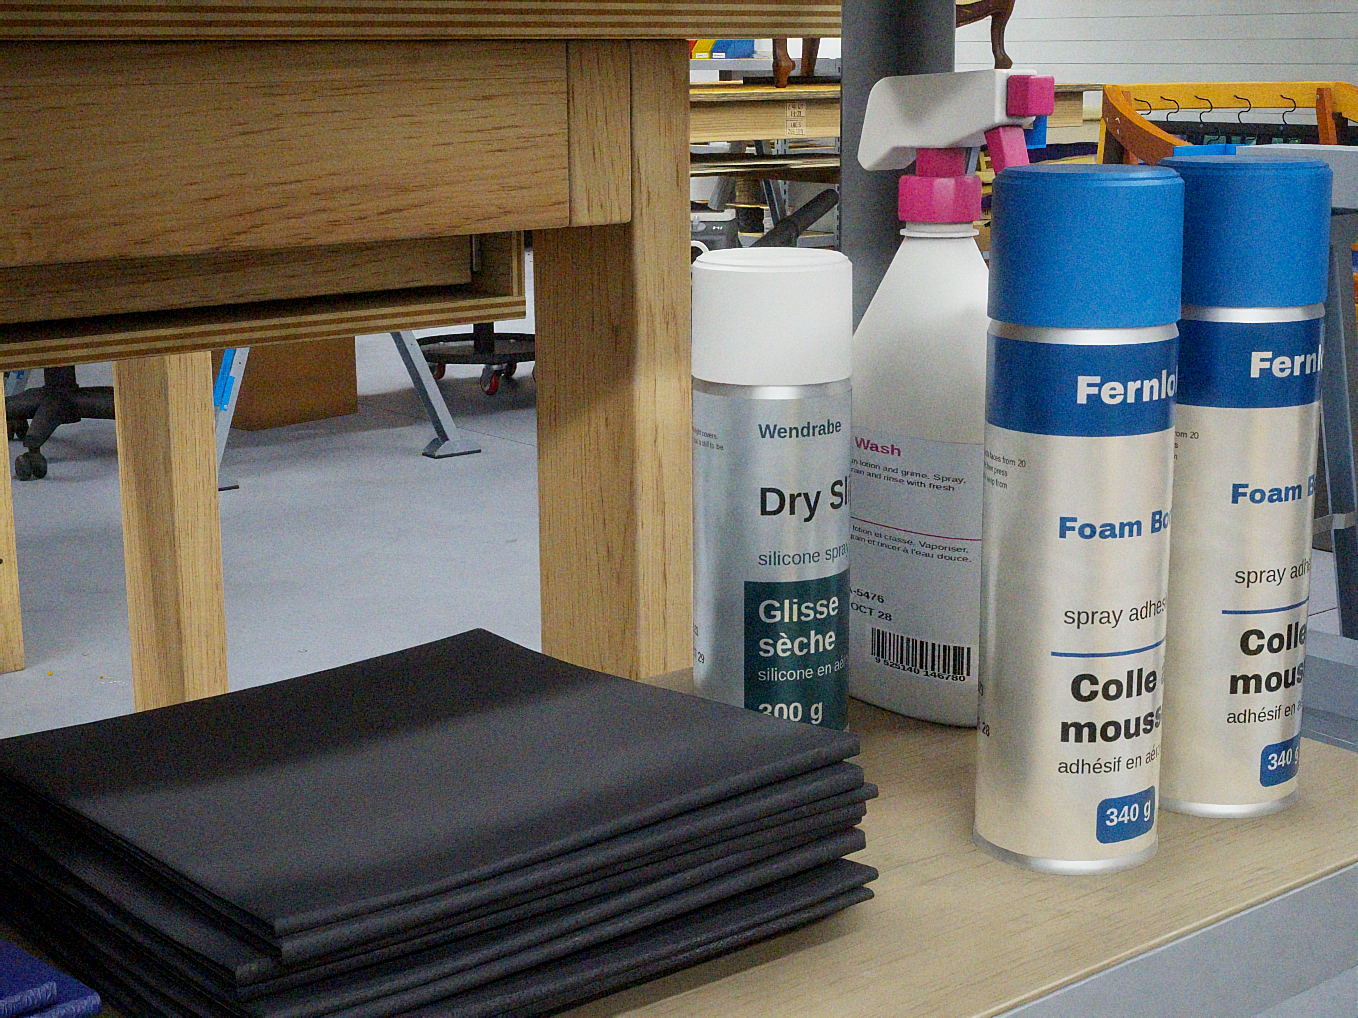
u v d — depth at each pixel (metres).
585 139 1.006
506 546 3.516
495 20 0.893
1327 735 2.410
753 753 0.671
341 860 0.597
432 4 0.872
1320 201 0.737
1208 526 0.755
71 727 0.734
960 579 0.866
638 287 1.042
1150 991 0.669
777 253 0.835
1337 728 2.399
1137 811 0.726
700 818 0.635
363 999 0.563
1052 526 0.700
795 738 0.685
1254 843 0.751
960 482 0.857
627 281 1.044
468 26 0.885
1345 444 2.532
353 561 3.419
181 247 0.883
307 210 0.918
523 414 4.787
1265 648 0.764
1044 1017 0.636
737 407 0.818
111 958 0.623
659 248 1.046
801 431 0.818
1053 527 0.700
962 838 0.758
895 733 0.874
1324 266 0.747
